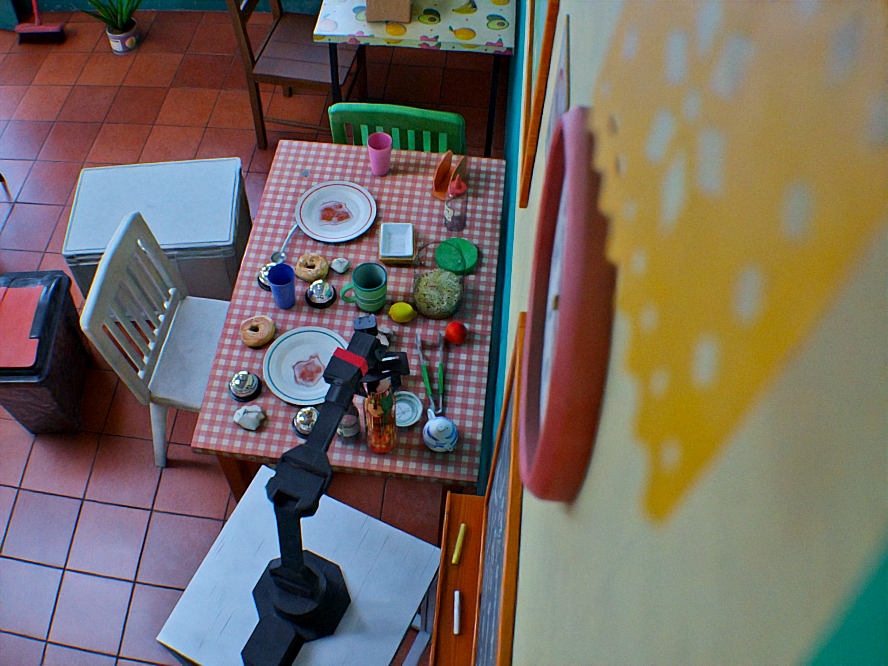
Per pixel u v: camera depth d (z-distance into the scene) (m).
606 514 0.500
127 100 3.849
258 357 2.240
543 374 0.809
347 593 1.889
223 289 3.081
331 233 2.456
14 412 2.749
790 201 0.247
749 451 0.264
